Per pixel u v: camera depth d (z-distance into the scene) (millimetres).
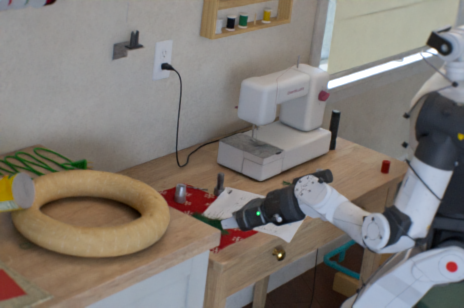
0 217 2108
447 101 1973
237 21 3034
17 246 1998
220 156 2917
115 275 1938
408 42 3963
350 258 4078
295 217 2312
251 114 2844
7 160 2384
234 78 3122
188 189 2746
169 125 2935
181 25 2825
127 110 2759
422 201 2008
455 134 1949
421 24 4007
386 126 4120
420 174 1997
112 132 2739
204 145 3064
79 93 2581
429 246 2288
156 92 2835
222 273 2456
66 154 2618
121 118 2750
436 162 1979
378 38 3744
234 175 2877
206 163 2936
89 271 1940
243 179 2857
